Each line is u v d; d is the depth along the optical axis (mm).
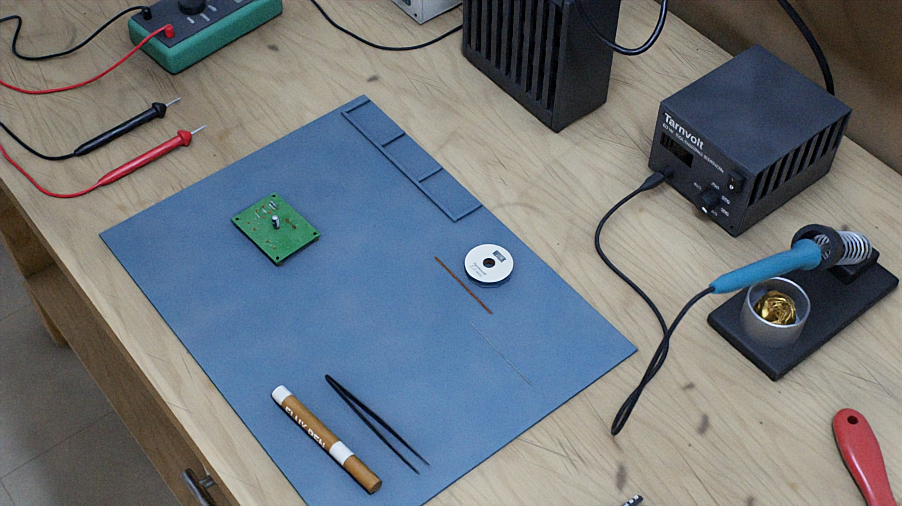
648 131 1114
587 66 1066
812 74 1118
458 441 894
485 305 977
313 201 1053
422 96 1145
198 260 1009
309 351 948
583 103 1105
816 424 906
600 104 1127
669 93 1148
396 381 929
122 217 1045
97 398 1969
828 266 890
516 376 932
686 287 993
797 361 929
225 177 1072
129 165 1072
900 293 988
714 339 958
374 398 919
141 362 945
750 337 940
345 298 982
